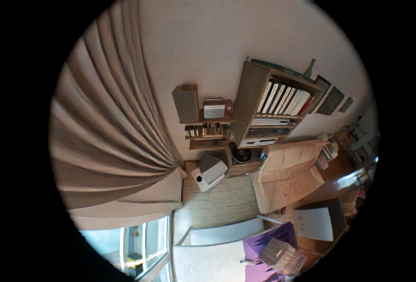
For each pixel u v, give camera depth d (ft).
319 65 1.509
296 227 2.906
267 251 1.189
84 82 0.404
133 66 1.130
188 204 4.375
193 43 1.445
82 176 0.400
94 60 0.404
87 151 0.539
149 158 1.907
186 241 2.912
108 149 0.808
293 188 3.804
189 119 2.345
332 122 4.101
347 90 1.822
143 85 1.487
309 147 3.777
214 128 3.360
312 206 2.788
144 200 1.659
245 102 1.915
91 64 0.351
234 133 2.902
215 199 4.668
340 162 5.528
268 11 0.796
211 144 3.828
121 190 1.025
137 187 1.436
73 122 0.308
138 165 1.632
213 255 1.353
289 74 0.977
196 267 1.034
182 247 1.463
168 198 2.981
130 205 1.137
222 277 0.792
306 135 5.108
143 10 0.601
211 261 1.209
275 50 1.521
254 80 1.412
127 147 1.265
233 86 2.379
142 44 1.201
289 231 1.585
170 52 1.519
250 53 1.658
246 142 2.445
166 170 3.037
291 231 1.564
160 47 1.377
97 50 0.349
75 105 0.339
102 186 0.604
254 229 2.964
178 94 1.755
